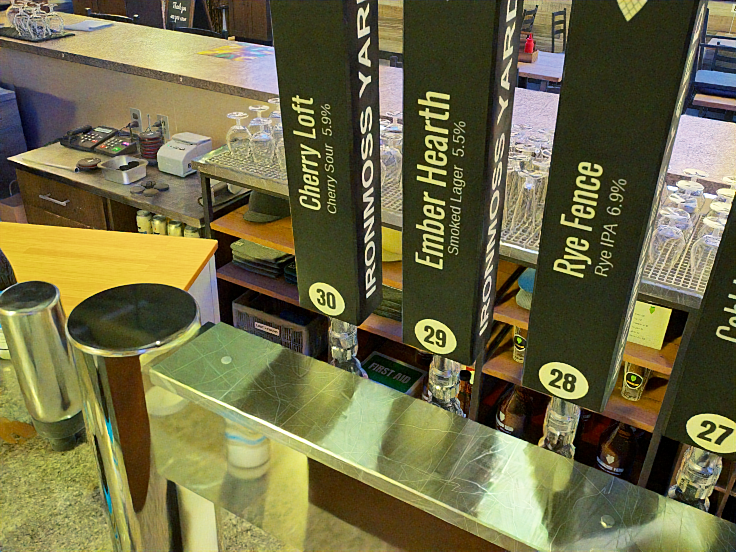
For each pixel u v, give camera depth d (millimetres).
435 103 409
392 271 2395
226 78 3105
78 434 1161
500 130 416
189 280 1938
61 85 3647
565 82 363
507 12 373
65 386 1057
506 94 408
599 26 340
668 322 2165
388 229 2462
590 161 377
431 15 382
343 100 442
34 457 1112
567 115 371
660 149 355
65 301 1821
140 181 2992
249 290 3002
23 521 1002
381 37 8325
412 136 428
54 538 978
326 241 514
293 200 510
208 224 2695
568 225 404
